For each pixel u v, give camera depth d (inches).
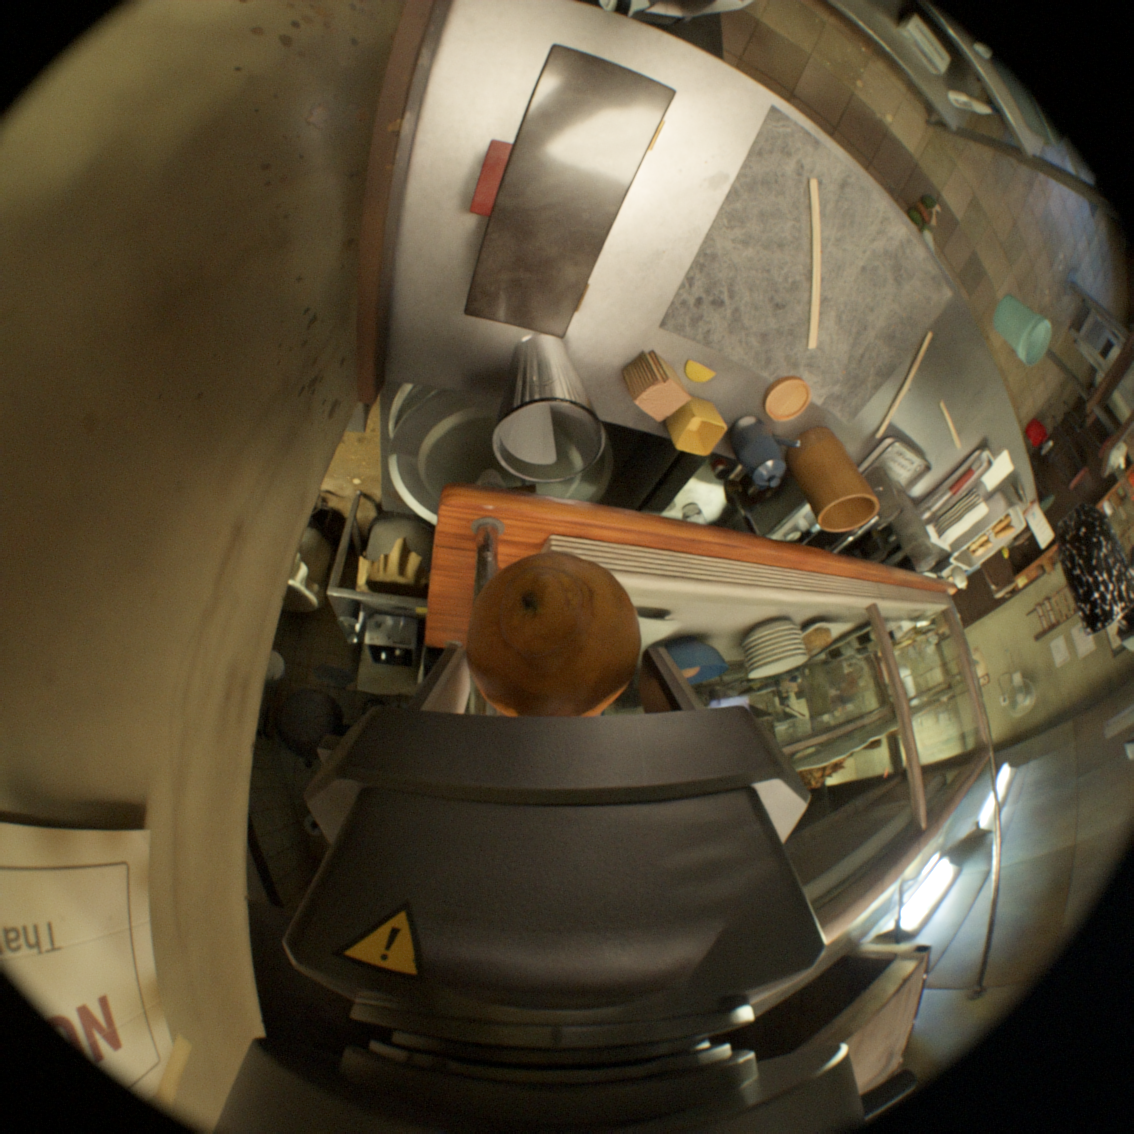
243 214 3.31
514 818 2.21
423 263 11.23
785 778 2.22
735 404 16.67
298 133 3.24
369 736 2.87
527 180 7.20
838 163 5.94
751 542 14.88
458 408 26.28
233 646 6.14
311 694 66.18
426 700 4.16
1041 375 29.72
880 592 18.40
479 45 4.47
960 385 12.45
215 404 4.59
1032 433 42.32
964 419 14.45
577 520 12.93
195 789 4.05
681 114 6.25
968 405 13.42
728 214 9.11
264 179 3.27
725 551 14.87
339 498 77.99
